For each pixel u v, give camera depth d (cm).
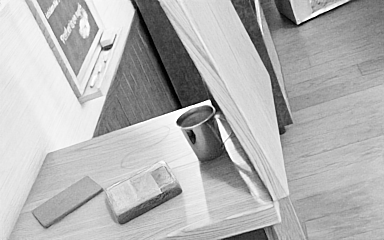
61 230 139.6
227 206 124.5
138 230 128.7
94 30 248.6
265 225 121.9
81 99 210.8
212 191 130.8
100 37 248.8
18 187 156.7
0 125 157.8
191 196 132.1
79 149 171.2
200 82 336.7
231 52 125.6
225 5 144.4
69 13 227.8
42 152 174.7
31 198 157.4
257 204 121.5
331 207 285.8
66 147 175.3
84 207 144.3
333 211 283.0
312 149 330.1
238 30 146.9
